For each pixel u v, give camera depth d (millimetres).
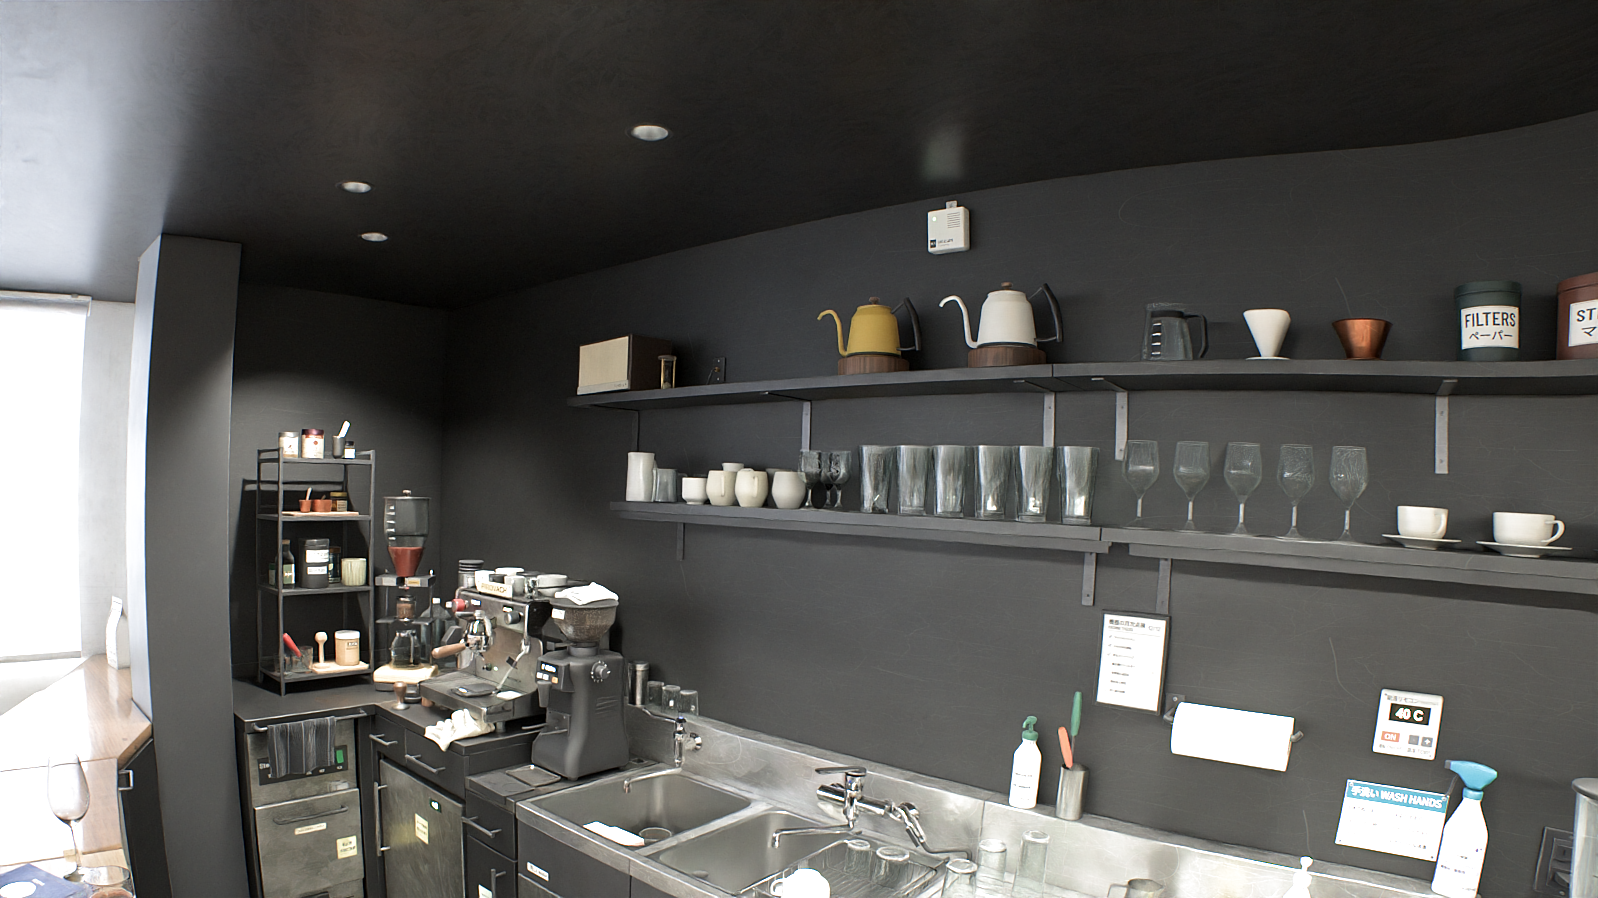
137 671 2376
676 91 1427
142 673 2316
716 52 1273
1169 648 1573
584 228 2298
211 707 2384
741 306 2344
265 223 2161
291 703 2624
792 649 2255
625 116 1543
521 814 2121
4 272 2356
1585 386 957
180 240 2201
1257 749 1331
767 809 2148
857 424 2094
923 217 1934
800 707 2239
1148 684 1593
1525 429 1072
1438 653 1189
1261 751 1326
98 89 1229
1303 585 1379
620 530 2720
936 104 1405
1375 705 1273
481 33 1206
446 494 3469
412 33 1192
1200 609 1528
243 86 1318
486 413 3247
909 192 1888
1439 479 1184
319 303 3047
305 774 2575
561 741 2357
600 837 1937
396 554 2852
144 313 2265
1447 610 1178
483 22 1171
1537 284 1045
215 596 2380
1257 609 1445
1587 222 997
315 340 3052
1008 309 1645
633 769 2444
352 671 2888
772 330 2271
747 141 1650
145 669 2276
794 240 2207
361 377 3202
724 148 1694
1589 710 1016
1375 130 1145
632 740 2603
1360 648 1298
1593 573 894
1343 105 1092
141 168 1649
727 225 2238
